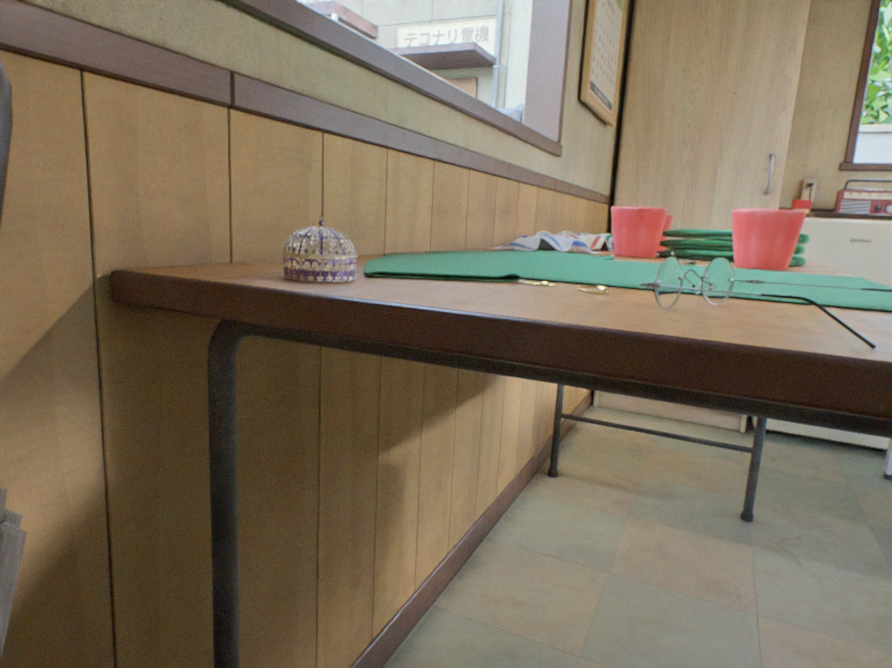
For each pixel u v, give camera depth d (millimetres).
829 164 2567
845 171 2547
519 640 1130
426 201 988
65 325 465
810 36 2529
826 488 1898
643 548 1480
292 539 767
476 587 1286
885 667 1115
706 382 308
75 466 486
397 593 1075
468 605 1225
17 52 410
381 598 1019
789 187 2639
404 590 1101
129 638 556
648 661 1094
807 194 2585
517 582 1312
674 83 2294
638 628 1183
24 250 431
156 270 493
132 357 522
